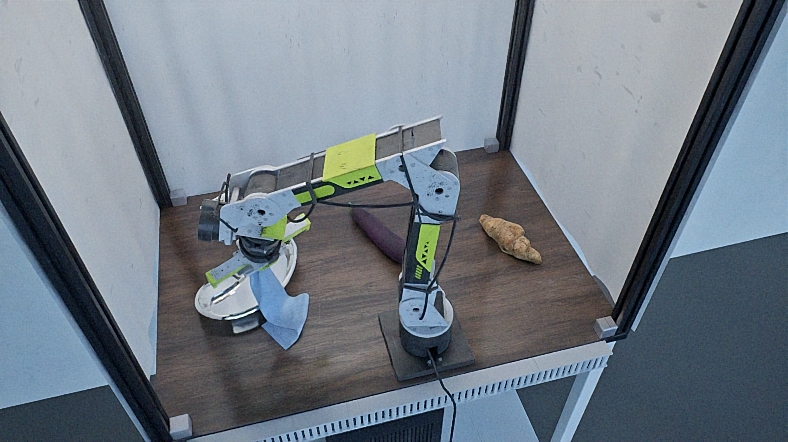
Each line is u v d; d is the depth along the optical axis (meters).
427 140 0.761
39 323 1.752
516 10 1.257
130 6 1.069
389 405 1.008
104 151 1.018
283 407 1.002
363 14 1.197
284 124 1.324
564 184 1.257
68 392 2.001
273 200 0.813
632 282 1.024
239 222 0.837
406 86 1.340
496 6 1.265
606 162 1.103
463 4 1.234
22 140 0.687
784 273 2.378
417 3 1.207
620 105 1.027
